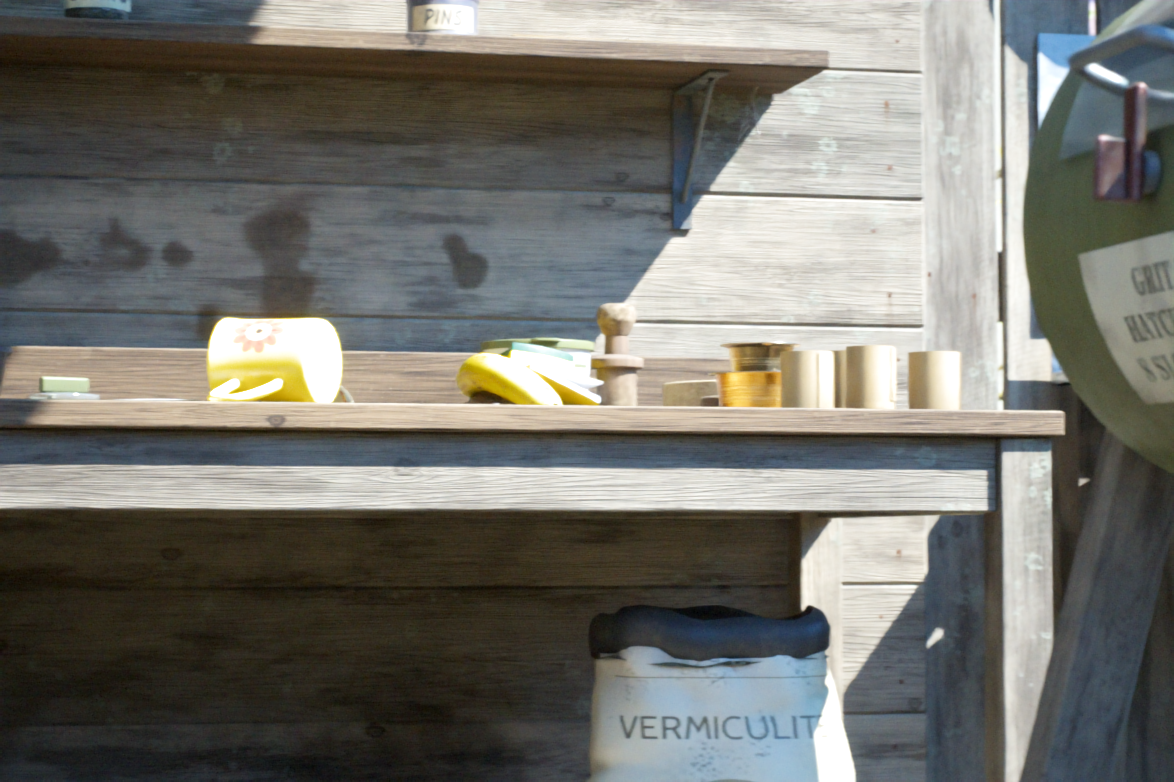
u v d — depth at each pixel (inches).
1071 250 62.25
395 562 125.61
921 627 131.10
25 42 117.07
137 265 123.70
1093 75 59.82
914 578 131.14
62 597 122.21
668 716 108.40
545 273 127.89
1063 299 63.23
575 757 127.03
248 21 125.40
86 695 122.22
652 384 127.43
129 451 96.67
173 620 123.24
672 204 129.26
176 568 123.38
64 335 122.83
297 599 124.53
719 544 129.07
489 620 126.45
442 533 126.16
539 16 128.47
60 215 123.05
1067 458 133.94
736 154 130.22
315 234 125.58
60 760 121.83
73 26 116.15
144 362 122.27
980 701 135.40
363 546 125.32
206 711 123.36
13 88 122.84
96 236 123.36
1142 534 67.46
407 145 126.71
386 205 126.38
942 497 103.32
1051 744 66.68
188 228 124.30
